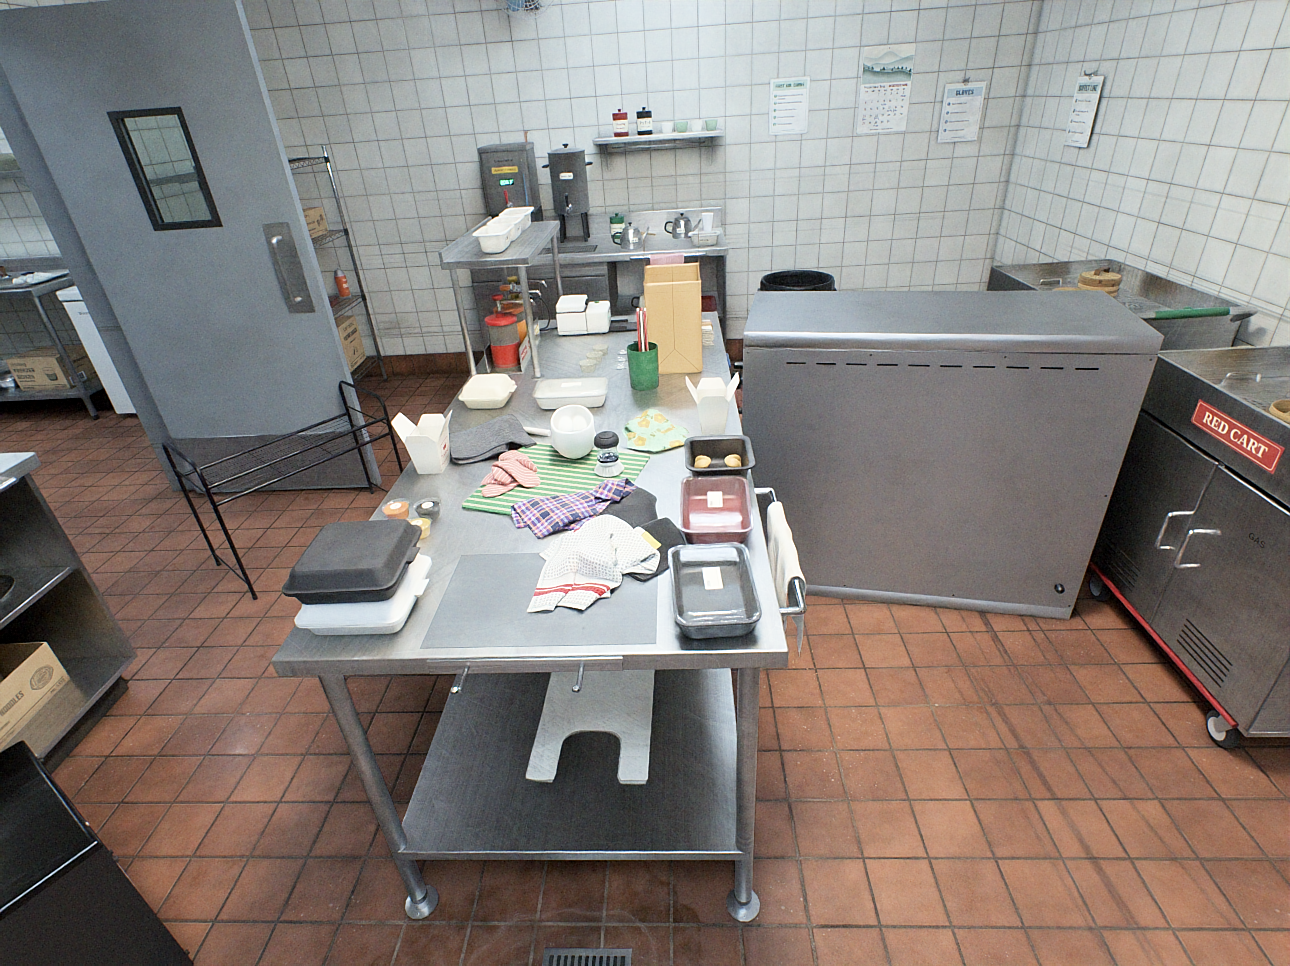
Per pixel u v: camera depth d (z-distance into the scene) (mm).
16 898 1224
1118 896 1566
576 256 3819
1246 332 2439
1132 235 3029
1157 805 1750
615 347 2526
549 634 1195
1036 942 1495
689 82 3941
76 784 2016
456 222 4384
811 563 2474
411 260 4517
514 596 1293
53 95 2625
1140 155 2960
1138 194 2981
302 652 1196
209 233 2866
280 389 3218
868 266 4423
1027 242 3934
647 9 3773
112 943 1386
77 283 3048
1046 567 2269
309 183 4299
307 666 1188
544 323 2853
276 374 3180
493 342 2380
